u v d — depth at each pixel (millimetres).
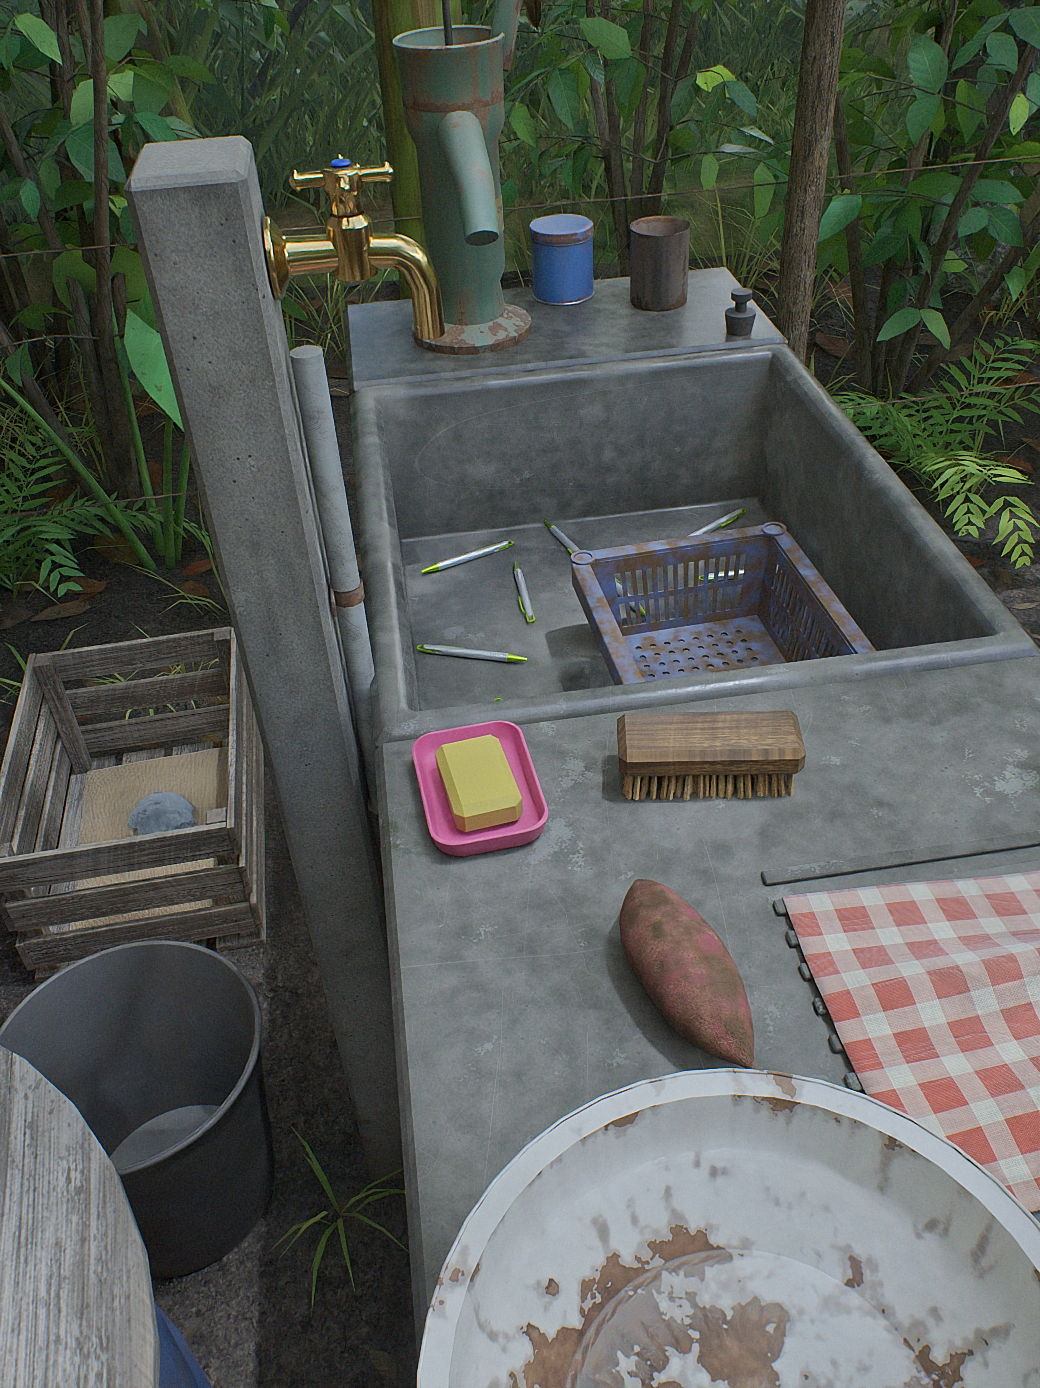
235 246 777
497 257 1578
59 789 2021
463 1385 536
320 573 946
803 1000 763
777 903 821
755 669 1035
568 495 1652
